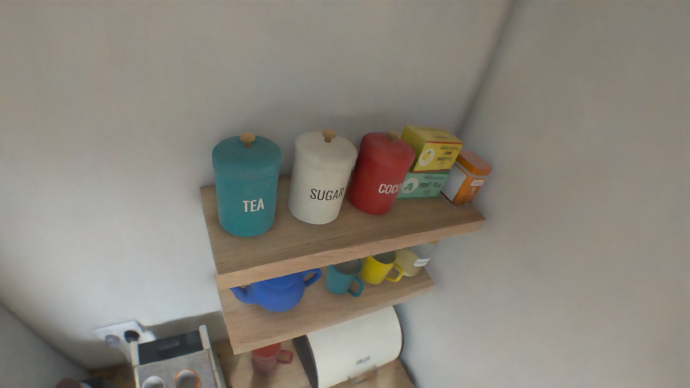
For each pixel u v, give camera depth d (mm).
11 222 339
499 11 379
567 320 474
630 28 183
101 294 591
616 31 210
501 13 383
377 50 410
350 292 722
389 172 453
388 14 356
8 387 380
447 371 880
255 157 350
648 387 284
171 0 239
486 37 431
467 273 741
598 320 402
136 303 675
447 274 815
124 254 539
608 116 301
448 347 861
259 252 425
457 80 513
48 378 562
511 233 584
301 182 428
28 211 349
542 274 523
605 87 283
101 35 230
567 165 414
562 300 482
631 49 203
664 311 264
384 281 800
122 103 320
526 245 551
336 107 484
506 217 588
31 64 199
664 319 264
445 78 500
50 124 278
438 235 566
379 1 333
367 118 528
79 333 656
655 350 279
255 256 419
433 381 957
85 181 379
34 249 406
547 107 412
